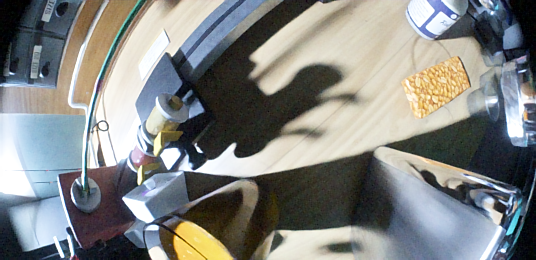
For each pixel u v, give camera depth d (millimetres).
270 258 162
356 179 136
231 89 170
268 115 159
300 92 150
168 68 143
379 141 129
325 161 145
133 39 247
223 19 134
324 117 144
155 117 99
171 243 74
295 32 148
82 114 272
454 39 82
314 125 147
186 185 193
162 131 97
